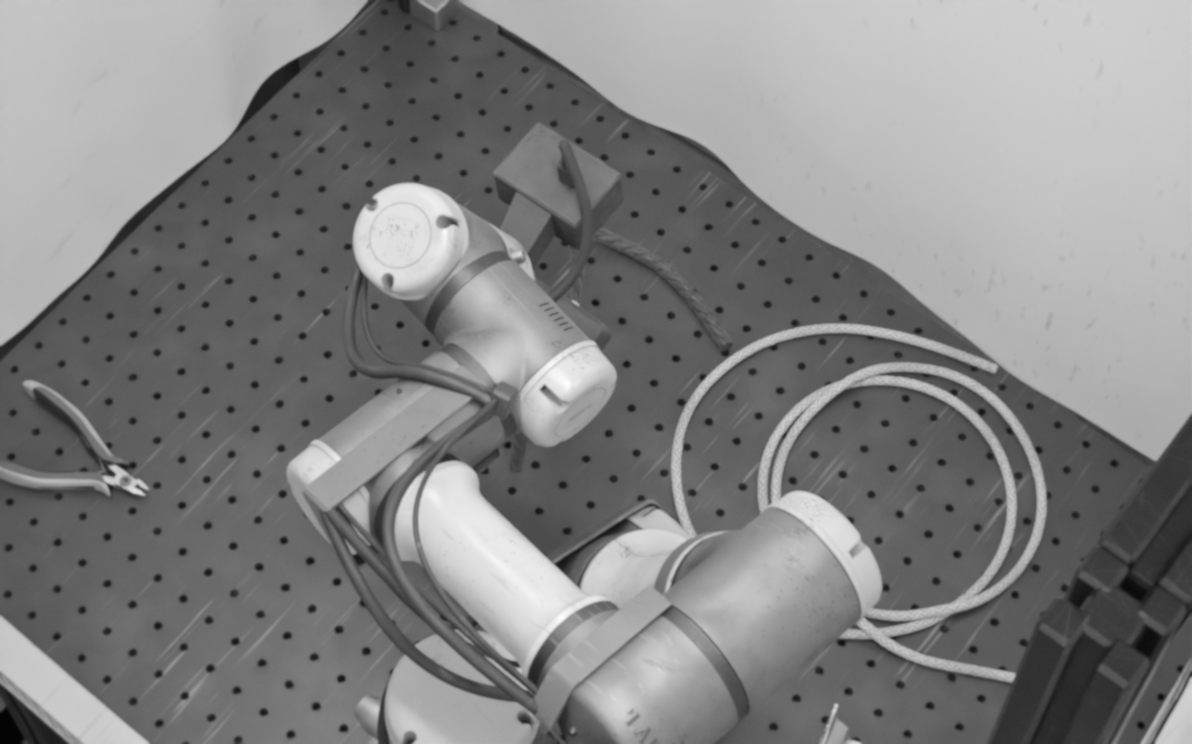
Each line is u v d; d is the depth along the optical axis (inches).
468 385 50.83
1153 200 58.37
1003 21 57.37
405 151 71.95
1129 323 62.84
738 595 46.93
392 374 51.57
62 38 62.60
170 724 62.82
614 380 52.53
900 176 65.79
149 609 64.47
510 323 51.90
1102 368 65.19
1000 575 65.09
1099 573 23.98
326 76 73.34
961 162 62.92
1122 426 66.62
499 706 53.98
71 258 68.80
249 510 65.99
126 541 65.48
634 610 47.05
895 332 68.58
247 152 71.93
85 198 67.76
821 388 67.73
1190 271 59.46
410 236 52.21
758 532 47.95
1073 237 61.52
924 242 67.09
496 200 71.08
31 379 68.01
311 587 64.84
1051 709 25.49
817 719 63.01
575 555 56.56
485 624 48.75
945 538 65.64
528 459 66.82
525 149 57.84
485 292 52.20
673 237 70.46
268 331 68.83
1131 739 62.68
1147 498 24.40
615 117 72.59
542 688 46.55
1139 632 23.73
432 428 50.43
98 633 64.10
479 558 48.76
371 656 63.85
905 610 64.57
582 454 66.90
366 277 53.74
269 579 64.95
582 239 56.64
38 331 68.81
